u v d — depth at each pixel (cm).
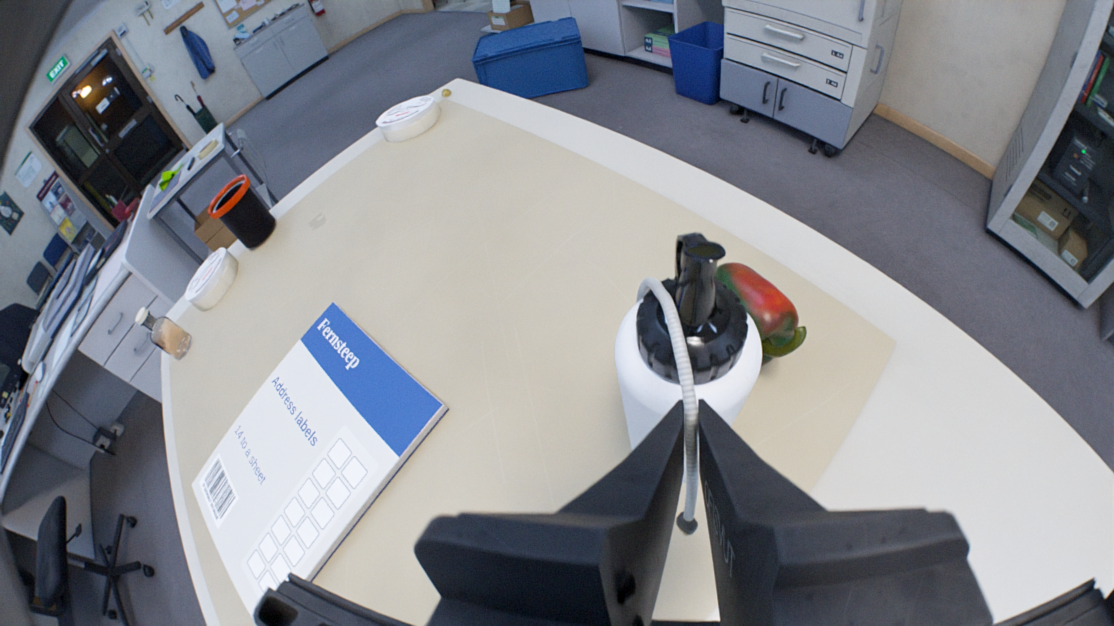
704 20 182.7
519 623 5.1
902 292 33.4
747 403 30.9
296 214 59.1
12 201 161.9
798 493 6.4
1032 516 18.6
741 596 5.7
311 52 387.6
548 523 5.0
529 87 207.5
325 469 32.1
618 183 47.4
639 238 42.1
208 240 138.0
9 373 63.9
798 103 140.1
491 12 261.9
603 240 42.7
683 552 25.7
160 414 138.0
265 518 29.9
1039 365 83.5
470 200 50.4
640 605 6.8
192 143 358.9
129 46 221.0
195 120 346.3
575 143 54.0
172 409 41.2
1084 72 44.3
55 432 99.7
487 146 57.0
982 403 25.6
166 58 270.2
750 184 147.6
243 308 48.9
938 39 111.9
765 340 28.6
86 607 75.9
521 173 51.6
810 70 125.1
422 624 24.9
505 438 32.8
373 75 308.2
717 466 8.0
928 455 25.0
